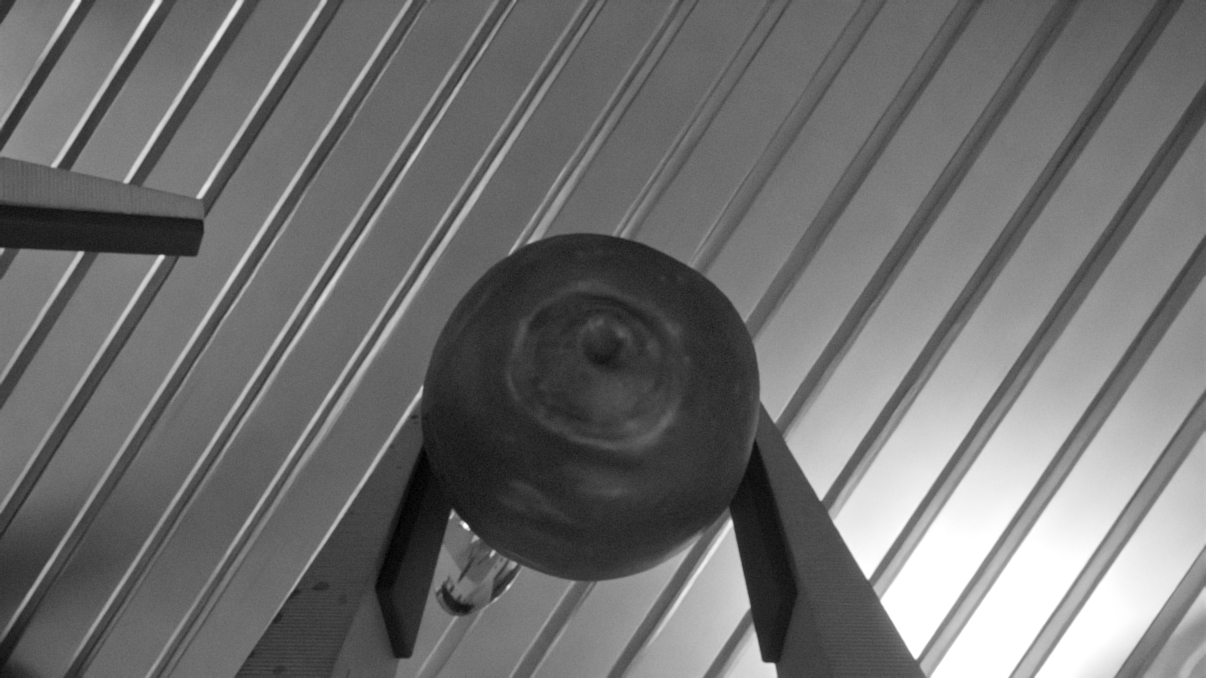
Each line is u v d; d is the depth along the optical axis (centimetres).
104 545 35.7
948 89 32.9
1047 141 32.5
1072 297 33.1
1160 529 31.8
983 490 32.4
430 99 34.8
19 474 36.1
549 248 6.7
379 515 7.3
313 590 6.4
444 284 34.6
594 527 5.8
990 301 32.6
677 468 5.8
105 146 36.1
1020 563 32.3
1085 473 32.1
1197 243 31.9
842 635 6.0
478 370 5.9
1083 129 33.6
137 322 37.0
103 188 7.9
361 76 35.2
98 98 36.3
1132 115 32.3
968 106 32.8
